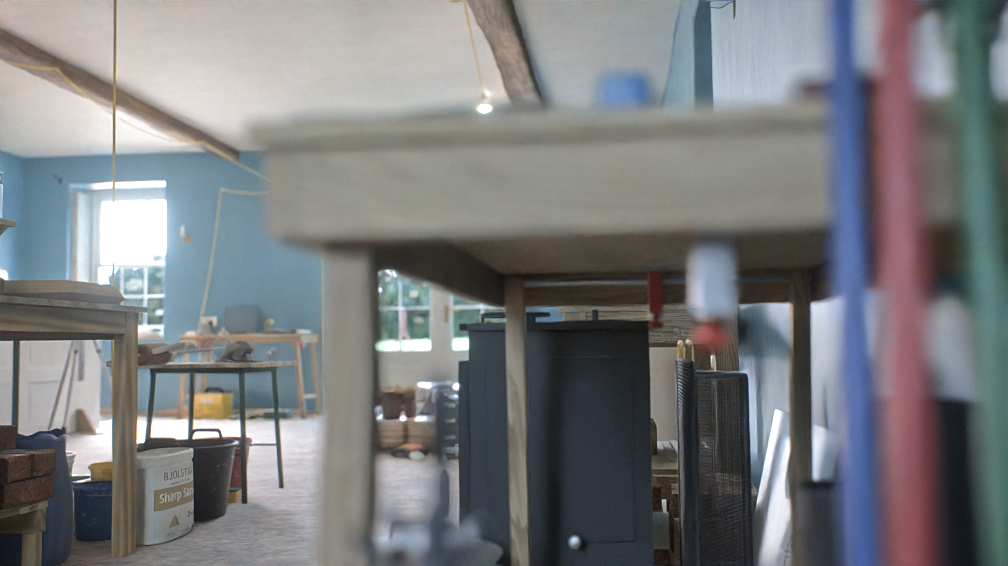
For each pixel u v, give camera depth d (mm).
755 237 1218
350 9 5961
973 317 463
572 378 1950
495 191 622
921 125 430
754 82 2902
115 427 3167
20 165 10326
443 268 1175
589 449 1938
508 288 1726
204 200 10138
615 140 615
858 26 531
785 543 2056
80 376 6516
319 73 7336
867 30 1599
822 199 599
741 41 3181
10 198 10145
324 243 700
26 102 8091
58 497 2991
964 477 839
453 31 6397
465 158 625
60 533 2993
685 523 2214
